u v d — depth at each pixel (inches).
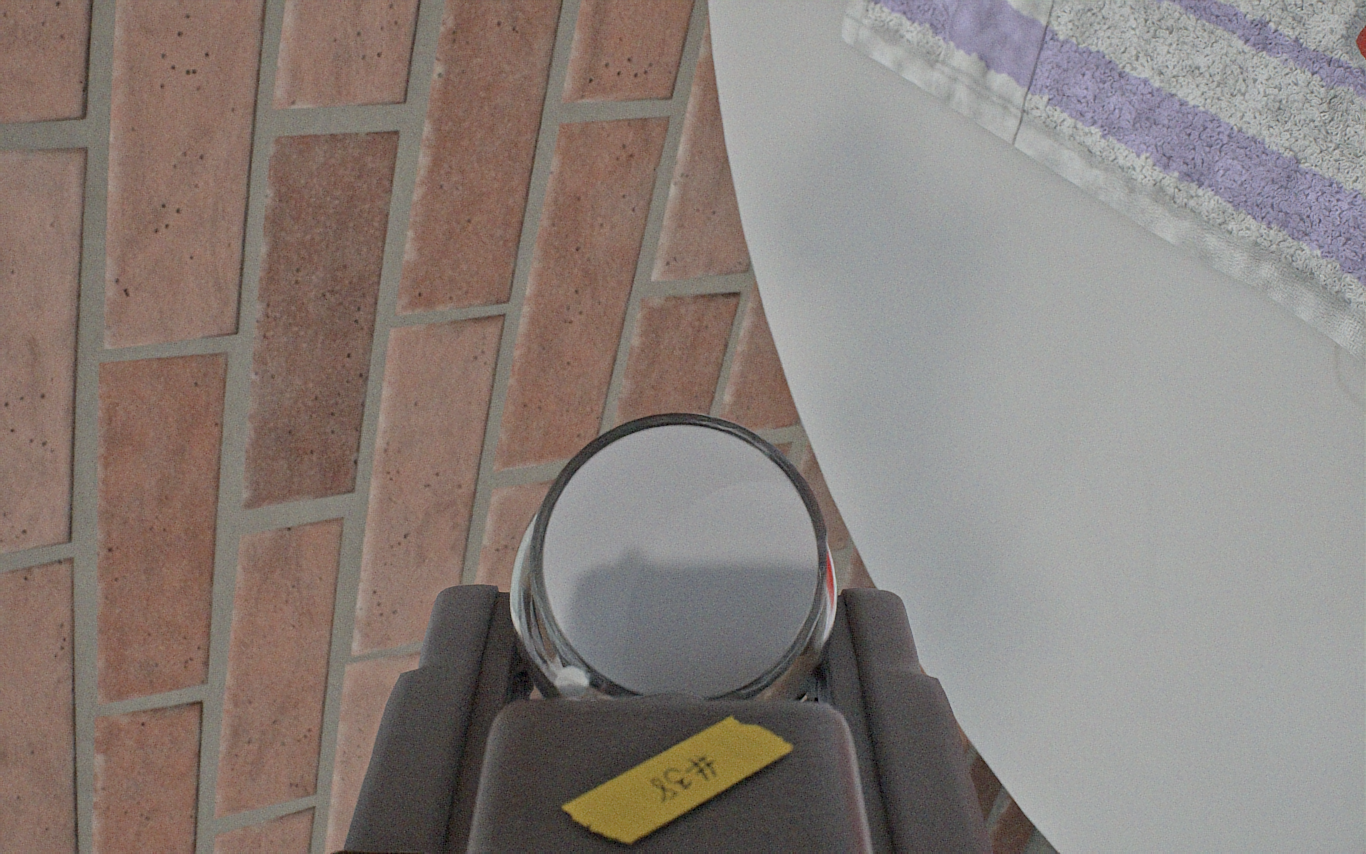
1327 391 16.83
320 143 30.13
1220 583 18.32
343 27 28.98
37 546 31.50
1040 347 20.19
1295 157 16.56
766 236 24.46
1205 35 17.28
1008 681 21.40
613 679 5.75
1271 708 17.91
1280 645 17.72
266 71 28.79
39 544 31.47
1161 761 19.36
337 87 29.57
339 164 30.58
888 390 22.65
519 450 36.94
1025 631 21.03
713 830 4.13
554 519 5.85
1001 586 21.29
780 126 23.84
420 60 30.32
